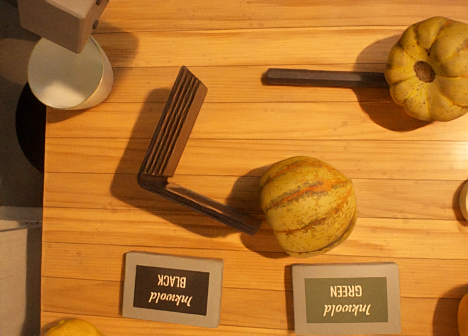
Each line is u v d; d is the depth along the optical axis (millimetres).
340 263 456
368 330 441
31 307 667
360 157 463
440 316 446
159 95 497
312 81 460
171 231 490
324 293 448
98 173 505
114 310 497
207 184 486
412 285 451
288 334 468
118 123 503
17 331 629
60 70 488
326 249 406
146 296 475
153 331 490
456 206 447
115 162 503
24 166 1367
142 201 496
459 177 447
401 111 458
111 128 505
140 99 500
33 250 672
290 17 478
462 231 445
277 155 476
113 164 503
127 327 495
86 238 505
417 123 455
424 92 395
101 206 503
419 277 450
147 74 500
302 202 380
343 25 470
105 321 499
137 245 496
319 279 449
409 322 450
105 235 502
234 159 482
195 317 467
